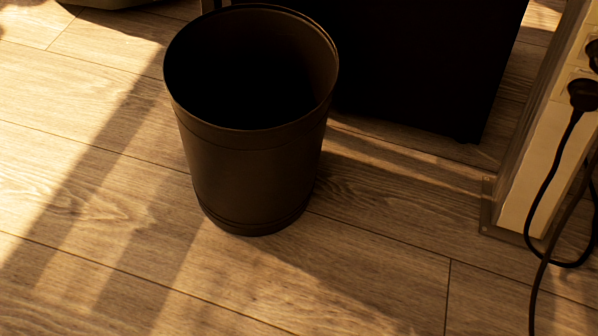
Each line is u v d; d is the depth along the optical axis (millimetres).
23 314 927
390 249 1003
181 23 1429
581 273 984
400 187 1091
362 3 1024
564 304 947
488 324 920
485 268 983
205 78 1044
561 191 927
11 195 1077
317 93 1018
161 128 1188
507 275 976
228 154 848
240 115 1144
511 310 936
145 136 1173
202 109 1070
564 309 941
